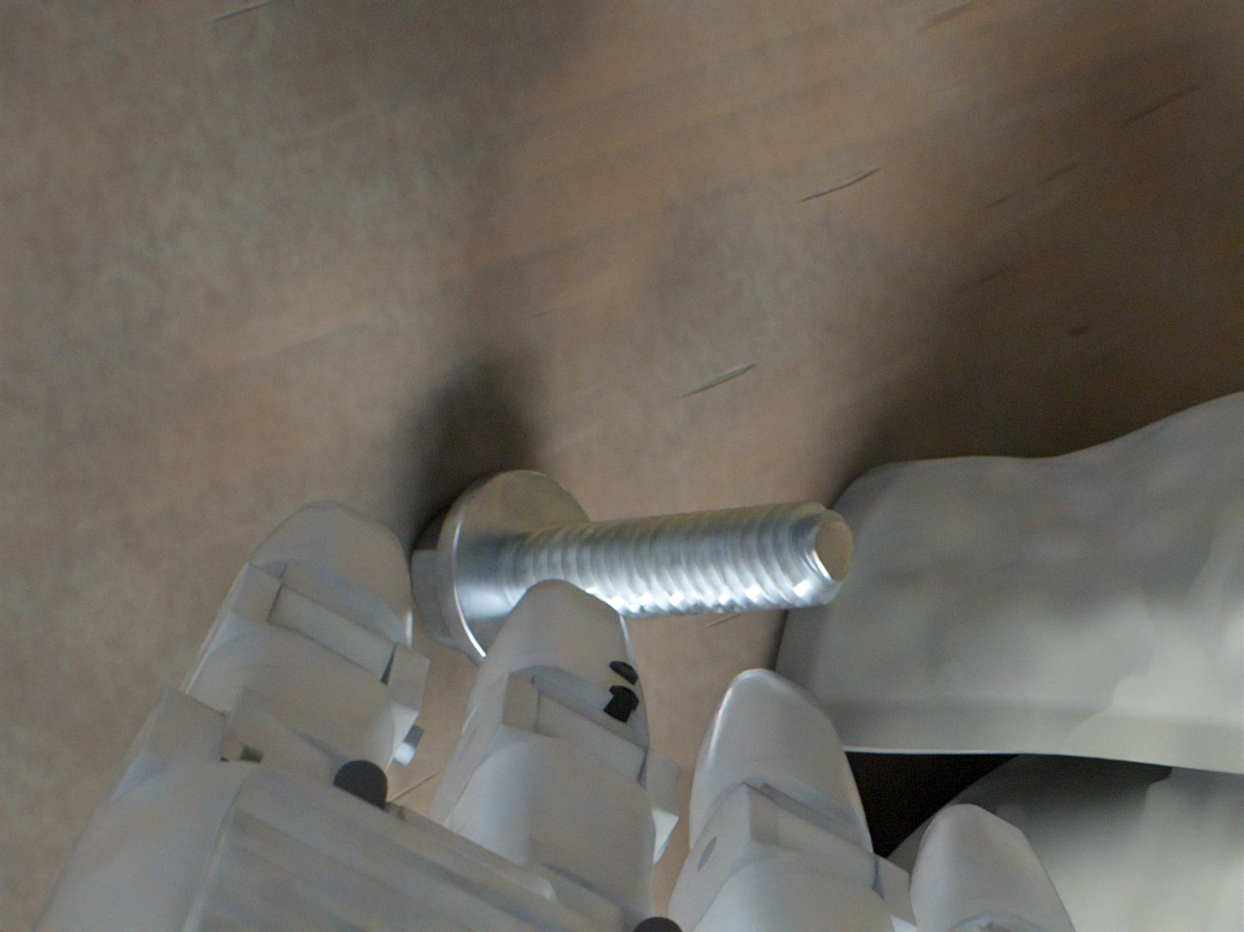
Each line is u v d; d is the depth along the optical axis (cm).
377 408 31.6
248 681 19.8
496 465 32.8
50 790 28.6
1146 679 34.2
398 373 31.8
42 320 28.5
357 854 14.6
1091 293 40.9
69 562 28.8
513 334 33.0
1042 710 34.3
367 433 31.5
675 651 34.9
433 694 32.2
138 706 29.4
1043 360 40.1
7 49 28.2
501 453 32.9
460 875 15.1
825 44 36.8
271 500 30.6
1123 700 34.3
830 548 29.2
